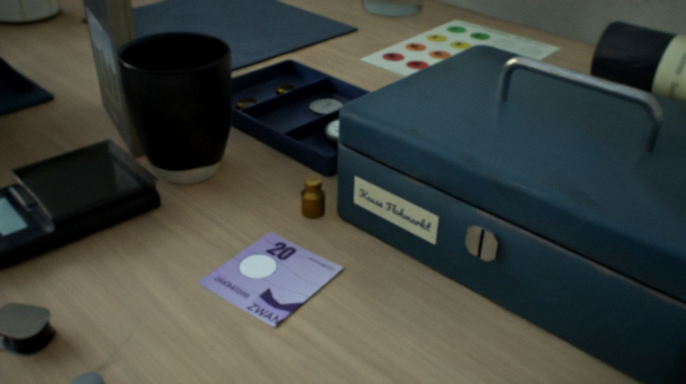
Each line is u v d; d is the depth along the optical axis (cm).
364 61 74.4
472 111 43.7
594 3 84.1
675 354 33.6
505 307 40.5
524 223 36.9
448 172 39.3
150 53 51.4
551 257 36.5
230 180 52.8
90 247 45.1
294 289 41.8
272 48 76.7
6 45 76.7
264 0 92.3
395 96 45.4
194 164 50.3
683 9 77.0
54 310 39.9
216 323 39.2
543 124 42.3
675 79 62.6
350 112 43.4
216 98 48.0
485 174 37.5
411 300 41.3
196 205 49.7
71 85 67.6
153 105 46.8
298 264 44.0
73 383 35.0
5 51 75.1
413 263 44.4
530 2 90.4
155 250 45.0
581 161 38.3
